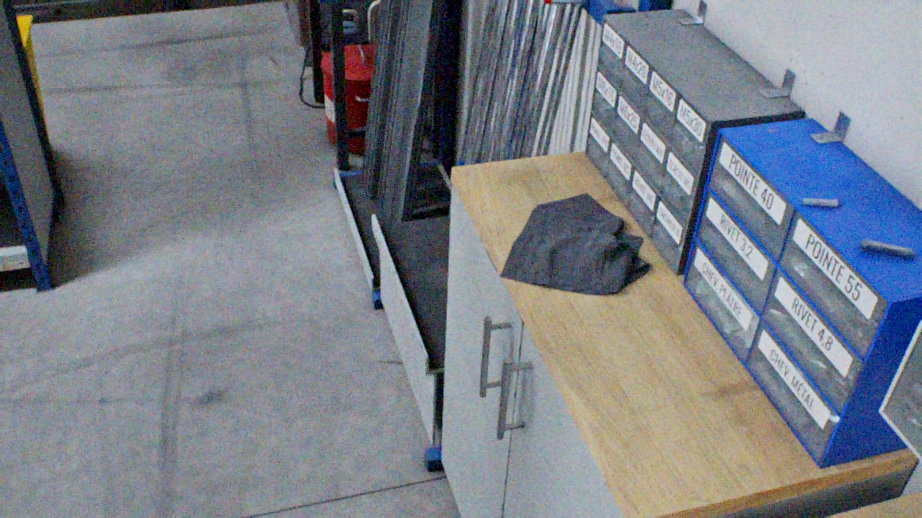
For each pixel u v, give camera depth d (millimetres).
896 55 1089
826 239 1032
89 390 2352
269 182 3156
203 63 3864
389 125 2790
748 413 1177
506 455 1550
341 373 2438
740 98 1292
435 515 2087
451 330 1816
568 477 1252
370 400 2364
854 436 1083
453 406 1900
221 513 2068
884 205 1086
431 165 3179
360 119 3231
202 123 3462
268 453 2212
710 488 1079
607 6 1621
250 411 2318
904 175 1106
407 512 2091
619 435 1140
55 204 2922
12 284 2675
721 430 1153
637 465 1103
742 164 1176
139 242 2860
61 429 2244
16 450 2186
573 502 1247
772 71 1337
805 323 1093
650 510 1051
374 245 2802
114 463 2168
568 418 1218
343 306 2653
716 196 1251
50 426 2251
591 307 1334
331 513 2081
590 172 1628
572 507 1254
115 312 2595
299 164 3254
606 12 1613
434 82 3122
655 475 1092
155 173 3176
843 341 1028
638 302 1347
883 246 1000
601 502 1142
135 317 2582
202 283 2712
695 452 1122
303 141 3382
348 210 2883
